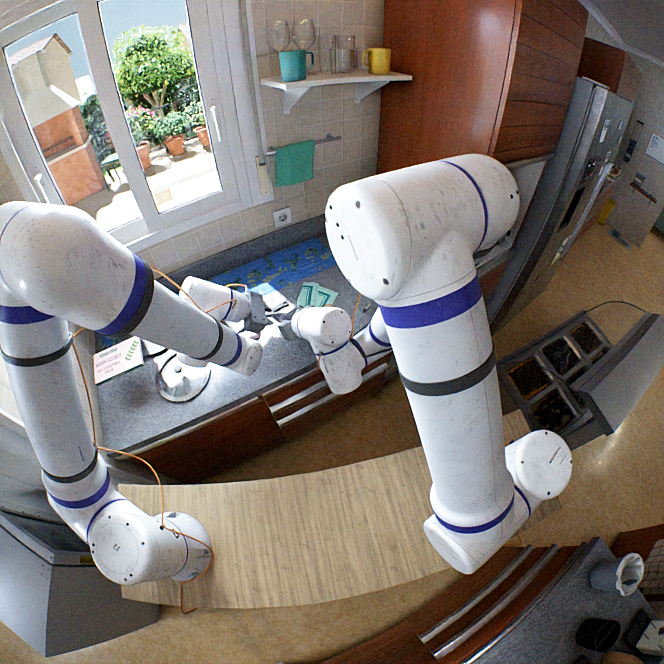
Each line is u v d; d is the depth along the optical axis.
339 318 0.753
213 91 0.813
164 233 1.047
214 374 0.963
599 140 0.901
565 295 2.251
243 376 0.959
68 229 0.241
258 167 1.064
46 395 0.328
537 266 1.447
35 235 0.215
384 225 0.261
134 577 0.313
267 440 1.344
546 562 0.595
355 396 1.541
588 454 1.305
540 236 1.309
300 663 0.704
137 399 0.885
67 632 0.310
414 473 0.703
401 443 1.555
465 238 0.304
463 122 0.831
